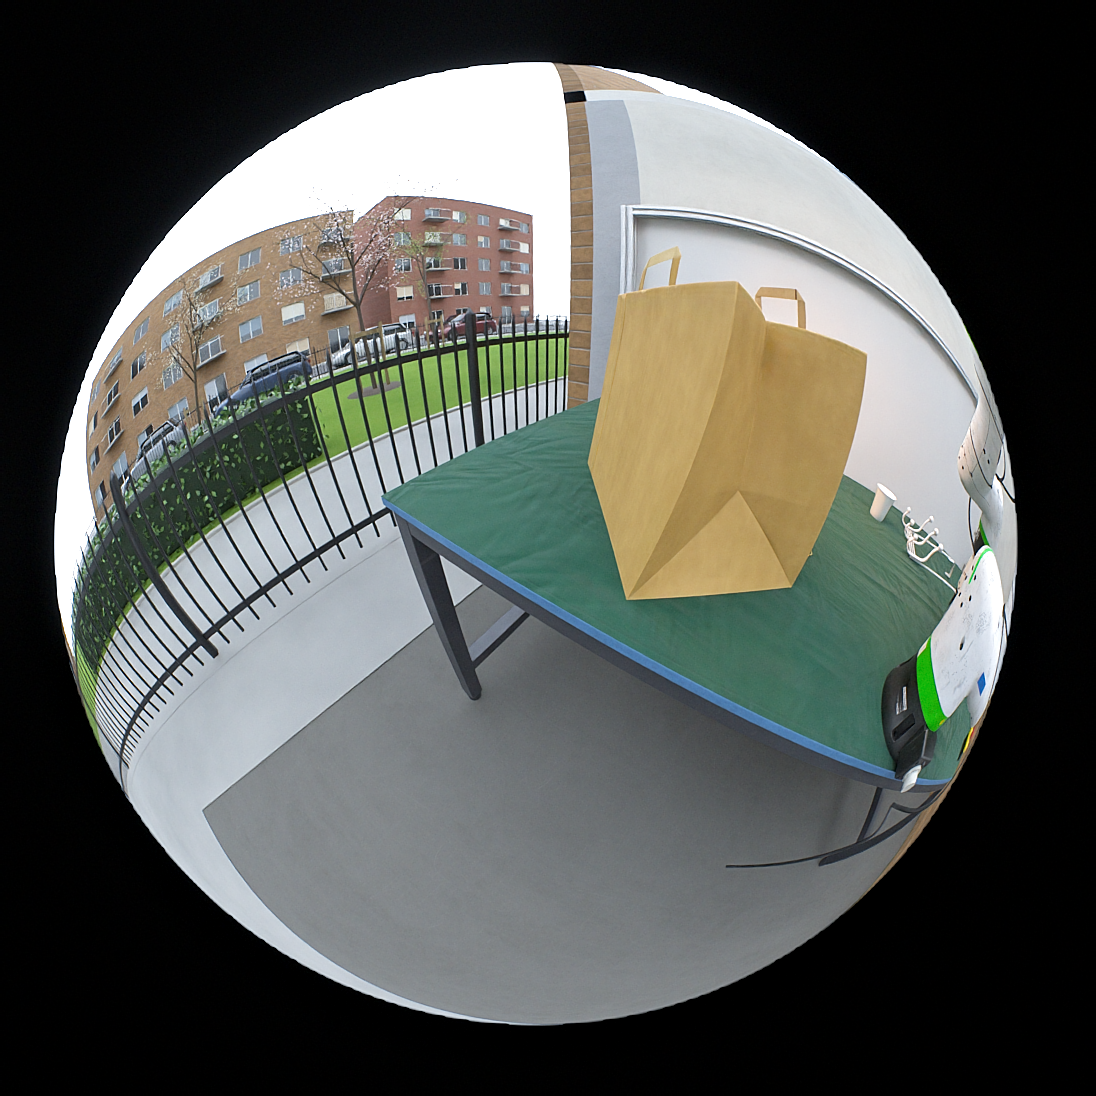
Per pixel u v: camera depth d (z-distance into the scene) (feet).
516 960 0.850
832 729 0.592
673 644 0.935
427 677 3.479
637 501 1.071
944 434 0.797
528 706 3.241
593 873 1.786
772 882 1.063
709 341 0.601
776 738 0.737
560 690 3.387
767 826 1.757
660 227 1.875
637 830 2.109
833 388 0.594
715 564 1.051
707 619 1.000
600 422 1.623
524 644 3.869
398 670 3.523
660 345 0.882
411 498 1.601
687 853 1.798
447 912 1.361
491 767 2.699
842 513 1.546
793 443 0.782
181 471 4.635
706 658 0.885
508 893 1.625
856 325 1.212
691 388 0.714
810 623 0.933
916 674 0.422
